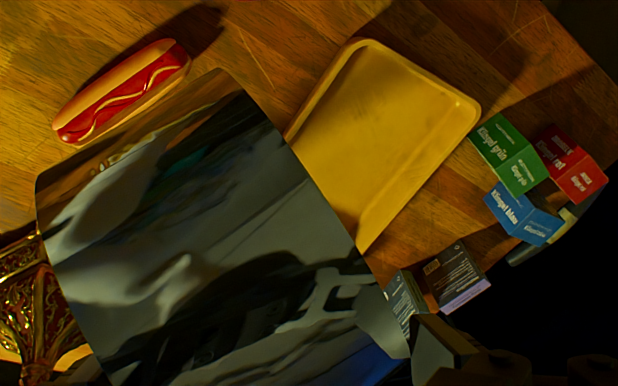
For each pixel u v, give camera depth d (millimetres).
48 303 520
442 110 594
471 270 696
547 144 638
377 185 639
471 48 558
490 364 106
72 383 108
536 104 625
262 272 122
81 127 474
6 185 526
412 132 603
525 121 637
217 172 129
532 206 630
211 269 120
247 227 124
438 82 530
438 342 125
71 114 466
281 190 127
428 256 745
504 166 572
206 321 118
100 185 133
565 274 2408
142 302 117
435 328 134
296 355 125
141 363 115
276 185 127
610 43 1289
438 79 528
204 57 495
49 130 502
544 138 645
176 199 126
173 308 118
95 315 116
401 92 567
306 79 534
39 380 490
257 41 498
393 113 581
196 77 505
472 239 746
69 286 119
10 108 481
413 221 695
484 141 604
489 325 2515
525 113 629
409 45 538
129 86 462
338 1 493
